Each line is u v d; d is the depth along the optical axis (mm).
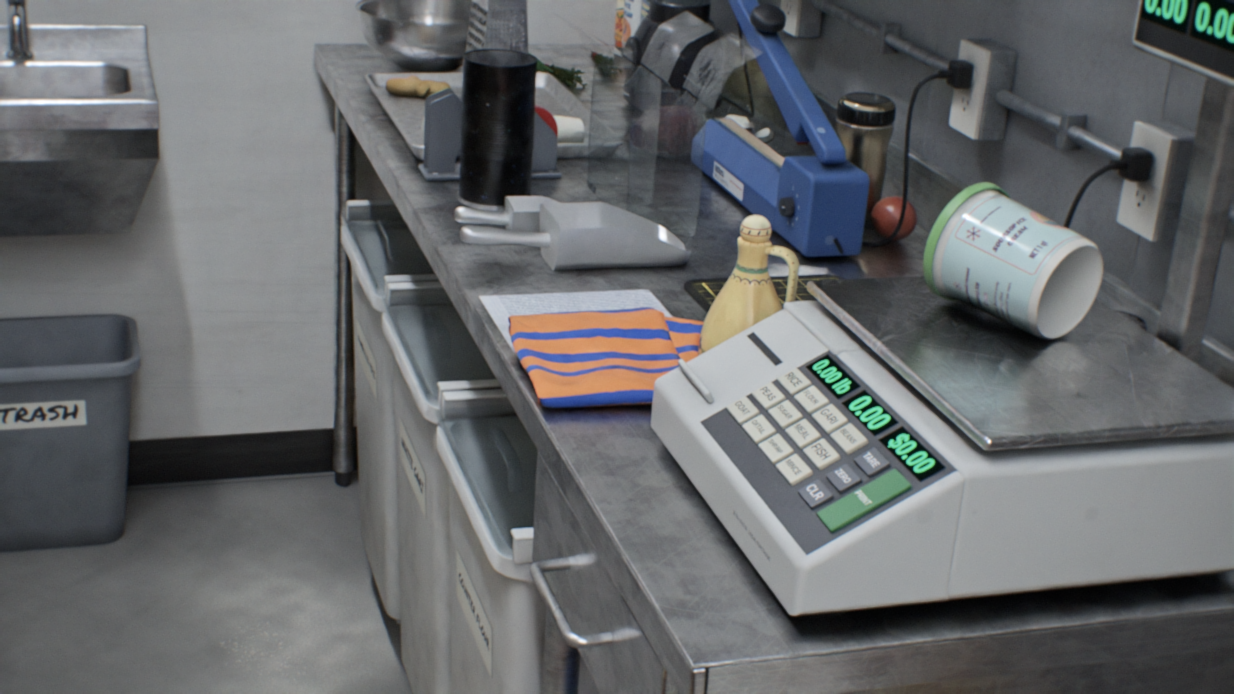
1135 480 1429
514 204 2294
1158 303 1948
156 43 3173
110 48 3140
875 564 1384
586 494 1600
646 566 1471
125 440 3186
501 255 2191
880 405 1499
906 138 2243
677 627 1382
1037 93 2172
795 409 1542
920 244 2346
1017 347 1567
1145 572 1470
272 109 3281
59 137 2825
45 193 2921
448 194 2416
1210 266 1581
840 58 2723
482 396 2234
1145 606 1463
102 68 3064
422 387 2331
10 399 3069
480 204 2360
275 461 3551
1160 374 1529
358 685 2876
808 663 1364
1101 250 2052
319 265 3424
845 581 1382
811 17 2770
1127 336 1613
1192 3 1543
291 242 3390
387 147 2616
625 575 1489
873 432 1471
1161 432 1423
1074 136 2051
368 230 2974
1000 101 2213
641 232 2243
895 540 1381
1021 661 1428
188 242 3330
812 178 2209
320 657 2946
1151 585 1498
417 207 2351
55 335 3280
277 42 3236
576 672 1920
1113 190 2022
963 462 1387
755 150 2464
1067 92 2106
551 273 2140
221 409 3479
